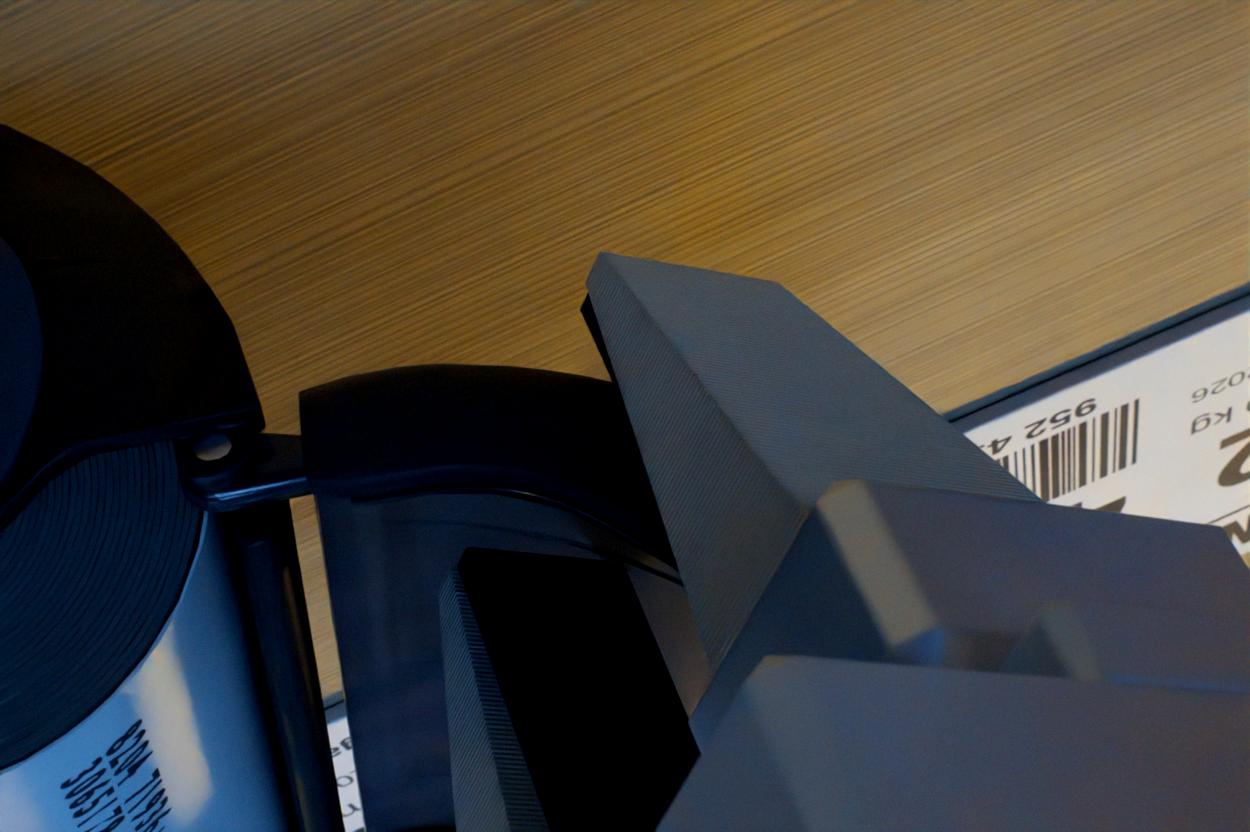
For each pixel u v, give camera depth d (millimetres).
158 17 159
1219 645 96
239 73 167
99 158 169
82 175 147
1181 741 88
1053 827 81
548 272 203
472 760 141
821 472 115
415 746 183
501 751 139
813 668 82
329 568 156
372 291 195
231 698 157
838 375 130
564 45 178
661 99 188
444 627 149
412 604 163
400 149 181
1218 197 235
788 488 112
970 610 98
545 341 212
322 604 238
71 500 142
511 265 200
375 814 193
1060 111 211
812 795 79
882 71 196
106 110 165
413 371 137
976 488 120
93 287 138
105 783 142
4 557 140
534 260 200
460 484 134
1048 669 93
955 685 85
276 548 141
